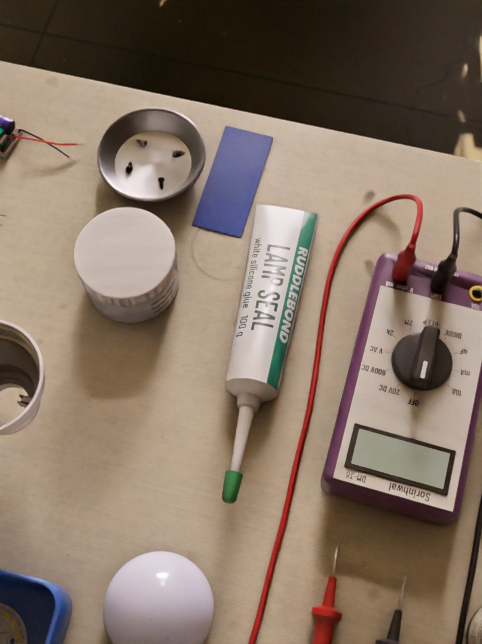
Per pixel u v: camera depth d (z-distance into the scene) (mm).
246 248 522
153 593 410
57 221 529
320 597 447
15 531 459
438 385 450
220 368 493
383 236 524
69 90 565
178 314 506
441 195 535
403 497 432
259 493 467
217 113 558
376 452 439
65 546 456
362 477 435
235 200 532
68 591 448
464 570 451
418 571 451
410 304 470
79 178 540
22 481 469
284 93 1477
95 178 540
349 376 459
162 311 506
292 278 500
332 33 1524
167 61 1502
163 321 504
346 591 448
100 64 1500
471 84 1483
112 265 473
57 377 491
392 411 448
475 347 461
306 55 1506
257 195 535
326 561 453
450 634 440
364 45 1514
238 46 1514
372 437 442
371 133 1446
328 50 1510
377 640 430
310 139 550
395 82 1485
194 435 479
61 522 461
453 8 1544
